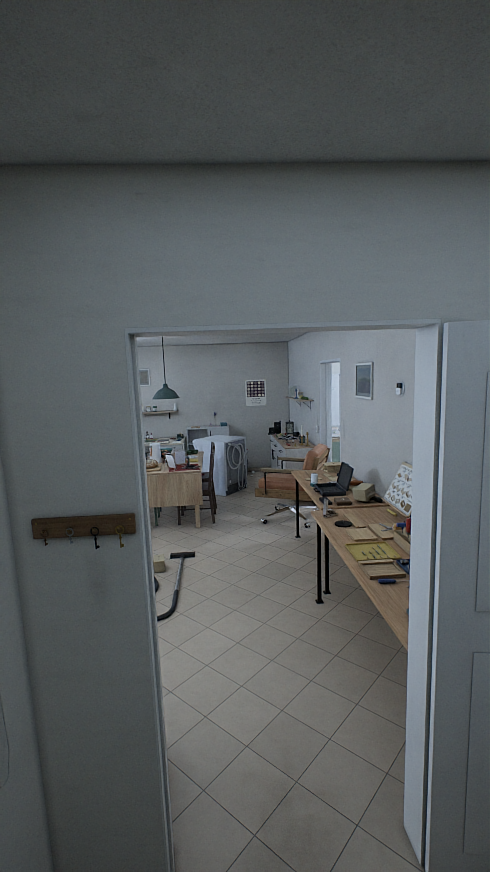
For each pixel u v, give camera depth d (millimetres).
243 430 8373
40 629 1411
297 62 842
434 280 1321
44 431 1315
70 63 823
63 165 1207
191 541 5004
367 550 2685
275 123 1045
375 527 3039
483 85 933
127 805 1532
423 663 1550
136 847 1561
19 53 793
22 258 1236
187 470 5329
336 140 1132
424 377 1445
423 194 1281
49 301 1259
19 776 1337
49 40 766
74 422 1316
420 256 1307
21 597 1390
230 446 6823
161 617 3395
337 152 1194
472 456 1341
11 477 1329
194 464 5674
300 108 989
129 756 1503
